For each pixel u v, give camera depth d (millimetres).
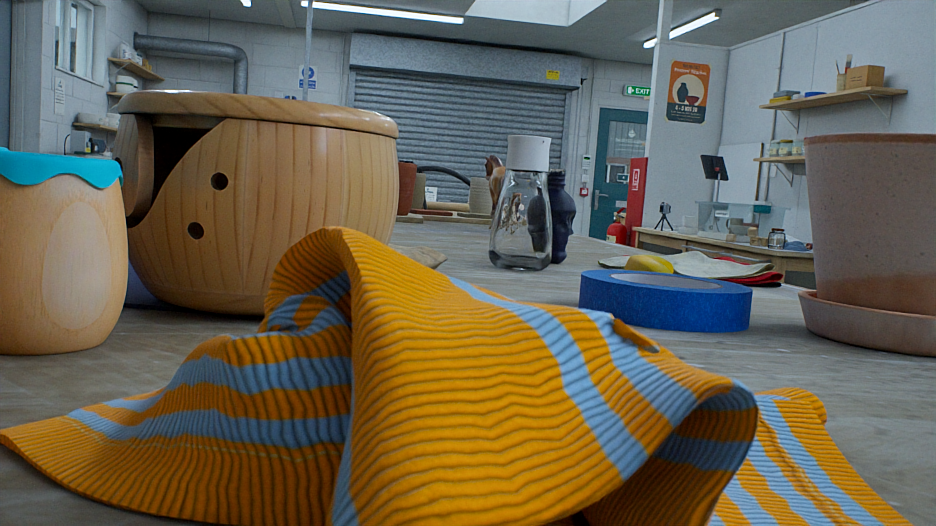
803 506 208
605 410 157
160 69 8237
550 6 7324
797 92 4517
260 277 400
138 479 188
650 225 5563
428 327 163
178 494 181
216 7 7697
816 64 4491
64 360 314
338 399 178
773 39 4960
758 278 819
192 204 385
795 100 4327
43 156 308
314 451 176
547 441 150
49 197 308
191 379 197
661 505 150
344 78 8548
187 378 200
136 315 417
